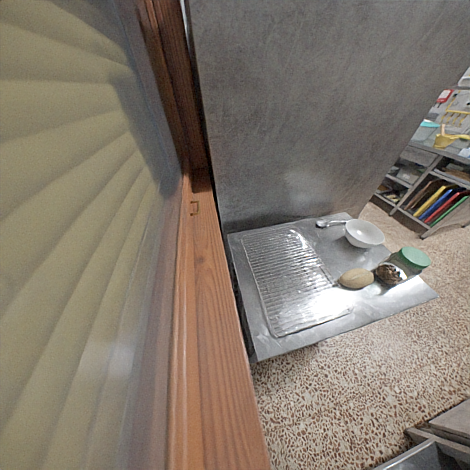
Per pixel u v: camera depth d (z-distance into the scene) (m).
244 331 1.042
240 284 0.495
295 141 0.478
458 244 1.619
